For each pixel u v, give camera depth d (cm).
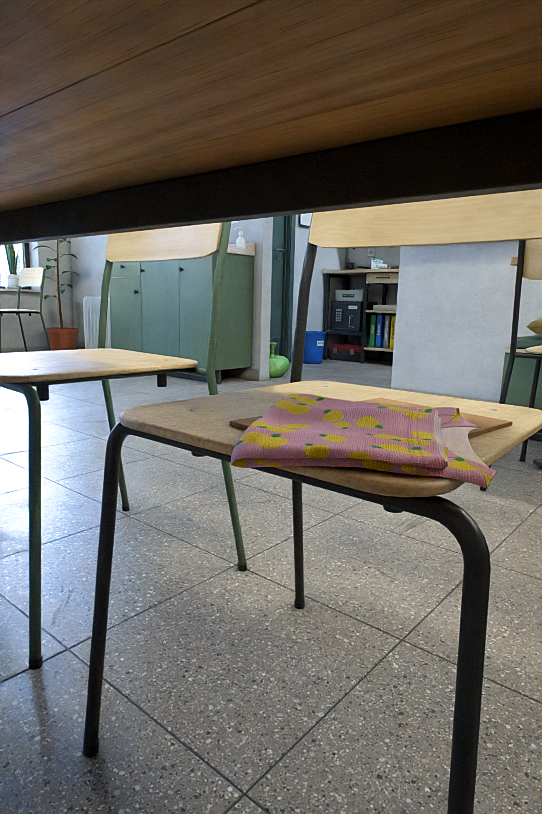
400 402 64.9
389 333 517.2
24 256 522.0
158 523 139.8
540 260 154.8
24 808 61.2
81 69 33.1
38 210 82.5
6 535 130.6
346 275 568.4
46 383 90.1
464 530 36.2
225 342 373.9
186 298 375.3
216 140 47.1
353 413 50.7
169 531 135.2
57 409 277.9
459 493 168.3
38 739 70.7
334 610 102.3
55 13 26.7
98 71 33.4
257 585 110.5
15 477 172.3
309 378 416.7
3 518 140.4
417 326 310.9
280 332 518.0
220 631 94.8
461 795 37.3
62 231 78.9
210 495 160.9
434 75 32.7
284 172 52.0
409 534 137.1
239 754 69.2
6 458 192.2
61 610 99.9
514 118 38.5
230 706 77.4
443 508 37.2
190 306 373.8
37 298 519.2
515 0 24.5
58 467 183.6
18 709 75.8
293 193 51.7
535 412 63.3
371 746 71.0
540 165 37.8
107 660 86.5
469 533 36.1
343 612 101.7
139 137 46.8
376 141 45.5
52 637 92.1
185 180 61.0
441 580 114.5
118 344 435.1
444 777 66.6
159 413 57.3
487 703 79.2
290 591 108.6
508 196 68.3
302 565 99.6
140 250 123.1
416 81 33.6
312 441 42.4
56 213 79.3
